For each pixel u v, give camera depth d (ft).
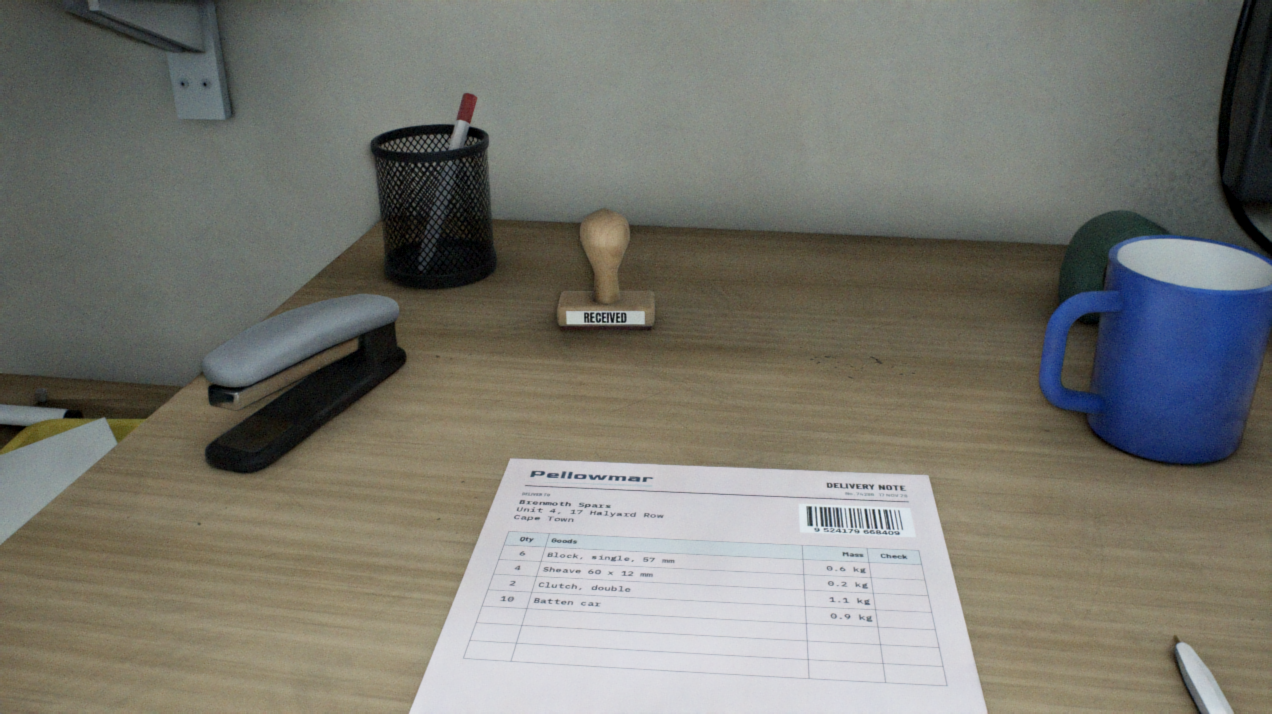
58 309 3.454
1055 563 1.602
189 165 3.168
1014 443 1.916
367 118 3.018
